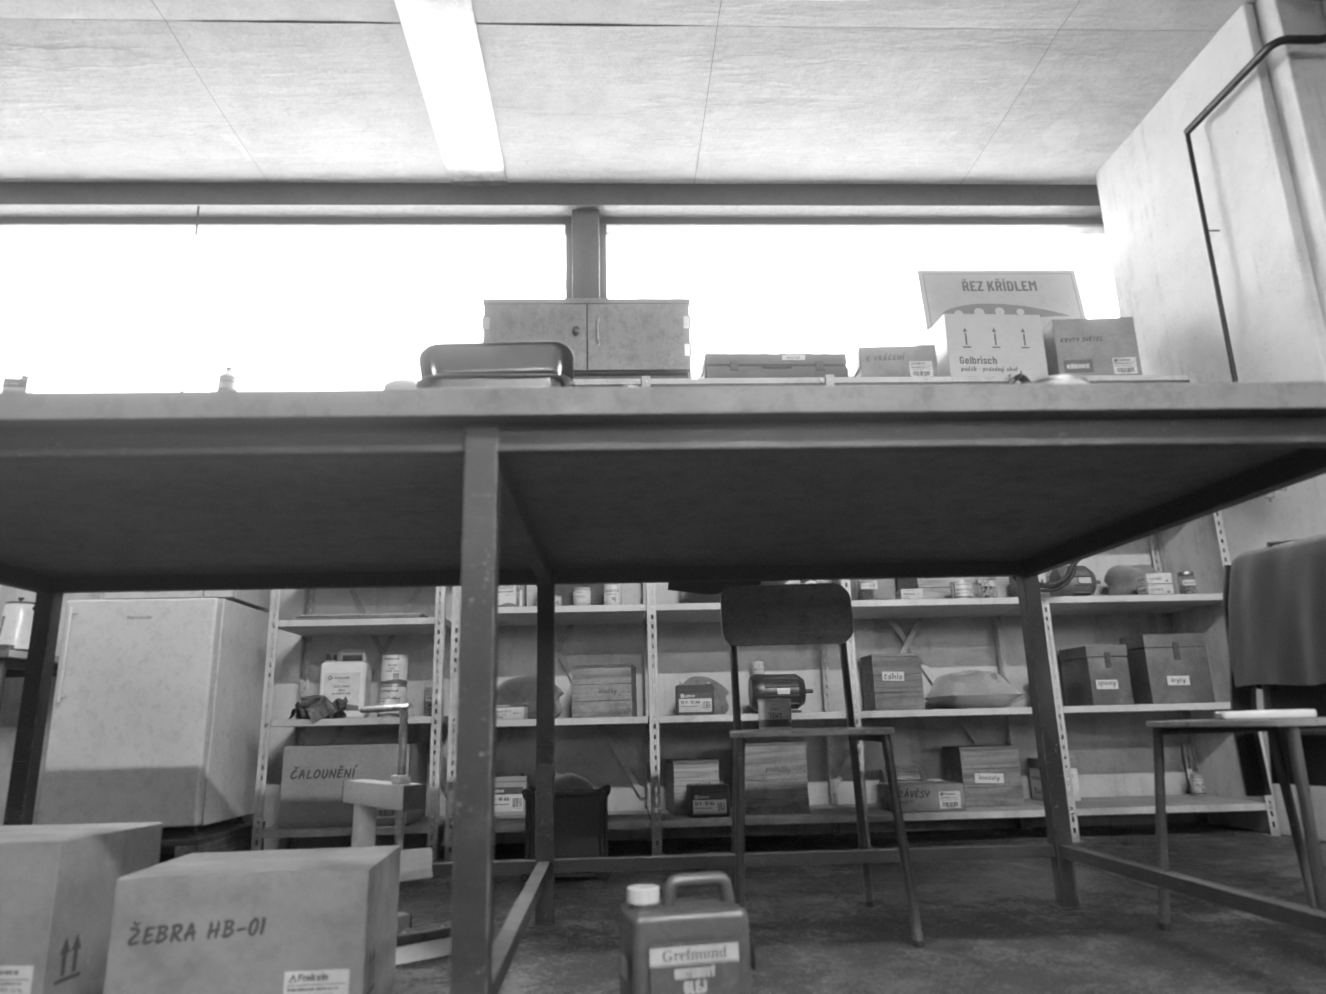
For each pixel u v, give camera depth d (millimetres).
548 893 2211
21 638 3527
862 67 3901
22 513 1691
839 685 4016
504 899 2558
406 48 3731
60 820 3160
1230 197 3692
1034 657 2402
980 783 3637
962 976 1691
